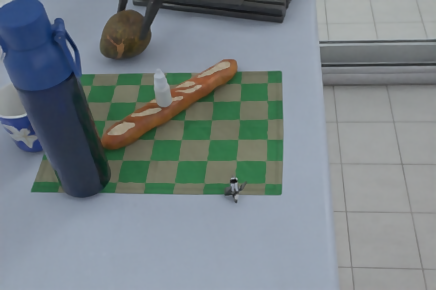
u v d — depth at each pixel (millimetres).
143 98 863
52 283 661
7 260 687
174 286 647
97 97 873
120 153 790
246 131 801
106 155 790
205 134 803
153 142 800
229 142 789
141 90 876
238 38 947
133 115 805
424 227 1704
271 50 919
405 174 1843
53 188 757
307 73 875
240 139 791
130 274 662
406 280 1593
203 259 668
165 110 809
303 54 906
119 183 754
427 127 1973
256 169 753
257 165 757
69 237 703
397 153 1905
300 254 663
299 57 902
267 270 652
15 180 773
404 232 1697
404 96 2084
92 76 907
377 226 1718
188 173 757
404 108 2043
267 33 950
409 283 1586
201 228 698
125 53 894
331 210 705
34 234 710
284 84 862
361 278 1607
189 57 923
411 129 1972
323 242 671
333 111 2059
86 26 1002
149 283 652
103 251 686
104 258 679
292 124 805
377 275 1609
